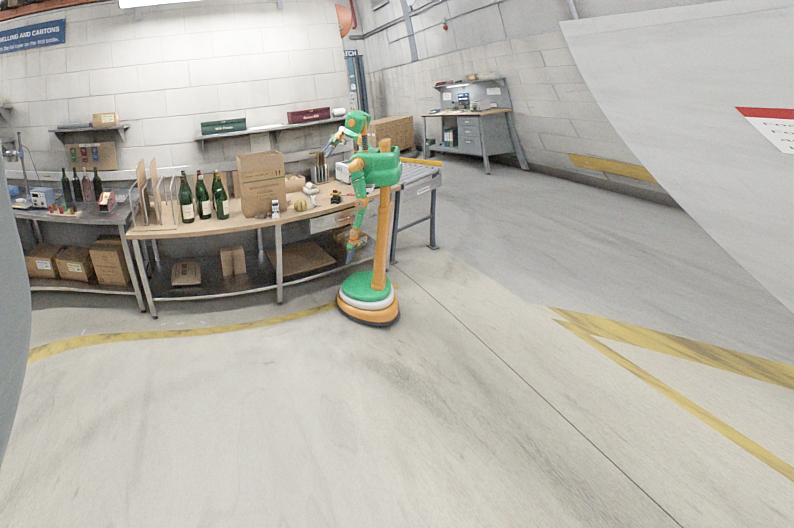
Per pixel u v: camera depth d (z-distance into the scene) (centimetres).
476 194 283.2
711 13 140.4
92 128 244.0
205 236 263.1
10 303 8.5
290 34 289.0
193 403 117.5
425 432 111.7
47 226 251.6
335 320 151.7
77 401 126.8
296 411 112.6
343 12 315.0
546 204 261.6
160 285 199.9
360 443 107.4
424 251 202.7
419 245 213.5
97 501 105.9
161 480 104.7
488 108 362.3
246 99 279.5
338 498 99.9
